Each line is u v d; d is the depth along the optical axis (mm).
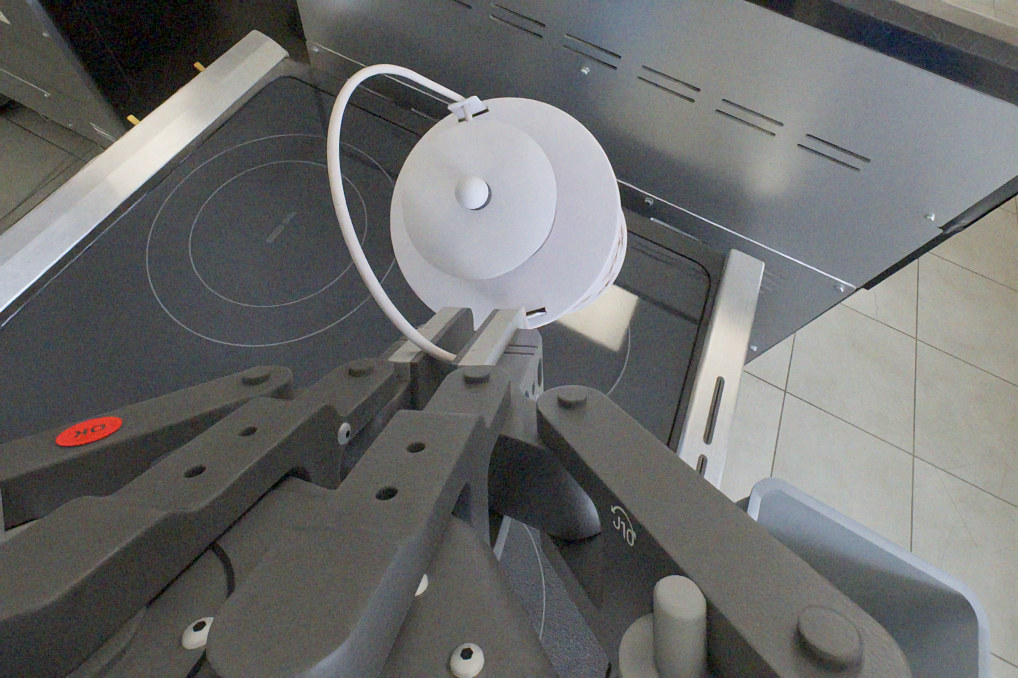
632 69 542
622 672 55
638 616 66
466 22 591
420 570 57
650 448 79
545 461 89
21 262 483
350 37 695
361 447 102
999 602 1239
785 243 626
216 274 511
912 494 1347
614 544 70
